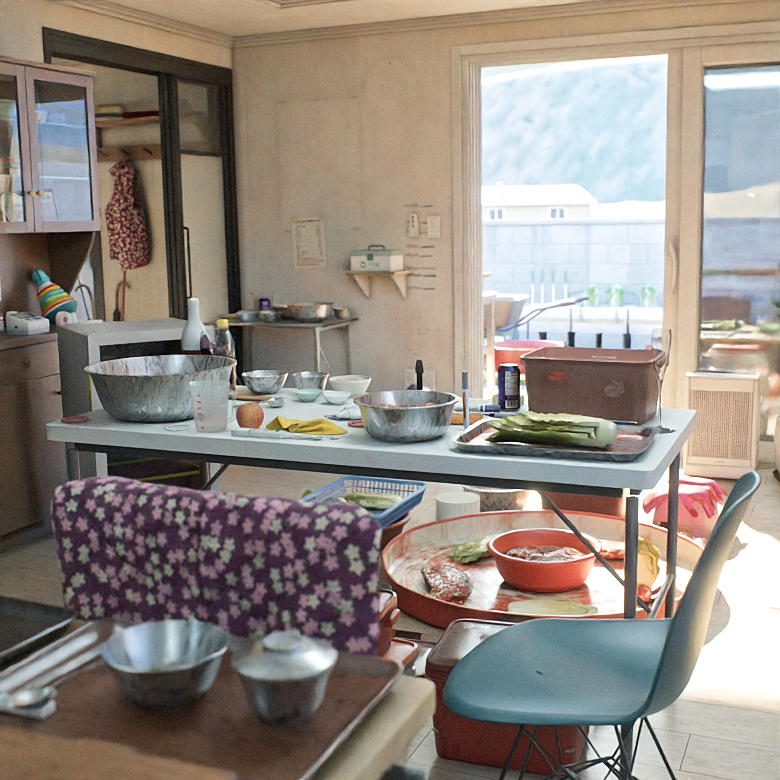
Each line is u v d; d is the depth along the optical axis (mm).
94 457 3784
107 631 1285
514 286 10594
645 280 10069
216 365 2893
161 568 1363
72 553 1423
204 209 5837
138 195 6300
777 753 2389
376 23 5551
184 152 5608
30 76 4088
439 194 5610
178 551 1348
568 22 5200
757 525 4164
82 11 4783
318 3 4941
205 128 6078
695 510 3983
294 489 4869
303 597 1266
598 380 2504
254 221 6080
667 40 5029
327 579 1252
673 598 2736
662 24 5026
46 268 4632
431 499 4652
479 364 5846
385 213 5749
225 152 5981
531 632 2033
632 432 2379
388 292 5816
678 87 5105
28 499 4062
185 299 5681
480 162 5708
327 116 5795
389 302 5823
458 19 5390
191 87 6107
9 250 4416
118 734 1033
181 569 1347
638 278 10092
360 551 1232
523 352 7893
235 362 2765
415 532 3914
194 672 1063
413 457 2261
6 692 1123
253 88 5948
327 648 1075
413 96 5581
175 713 1076
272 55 5869
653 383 2541
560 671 1884
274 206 6013
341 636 1241
